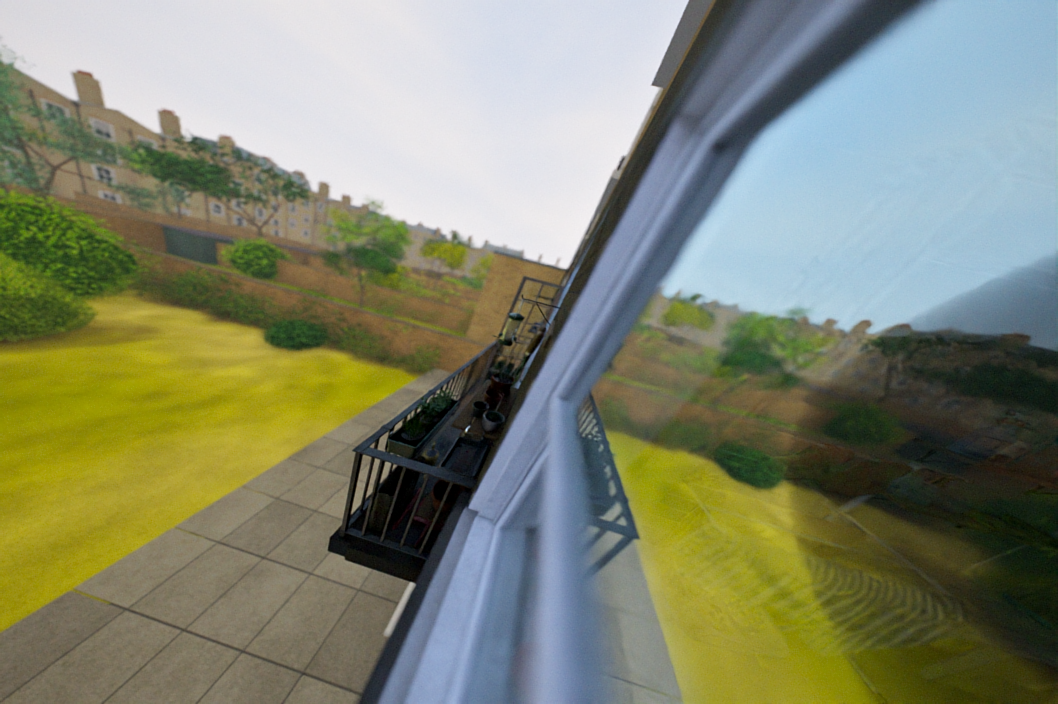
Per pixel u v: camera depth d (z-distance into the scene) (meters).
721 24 0.332
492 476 0.730
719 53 0.283
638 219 0.437
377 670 0.451
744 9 0.241
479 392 1.171
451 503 1.093
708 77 0.313
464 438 1.203
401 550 1.168
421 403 1.360
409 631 0.507
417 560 1.196
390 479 1.304
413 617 0.528
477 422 0.935
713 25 0.455
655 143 0.449
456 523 0.744
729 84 0.315
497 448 0.693
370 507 1.088
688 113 0.374
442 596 0.574
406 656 0.475
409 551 1.172
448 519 0.749
